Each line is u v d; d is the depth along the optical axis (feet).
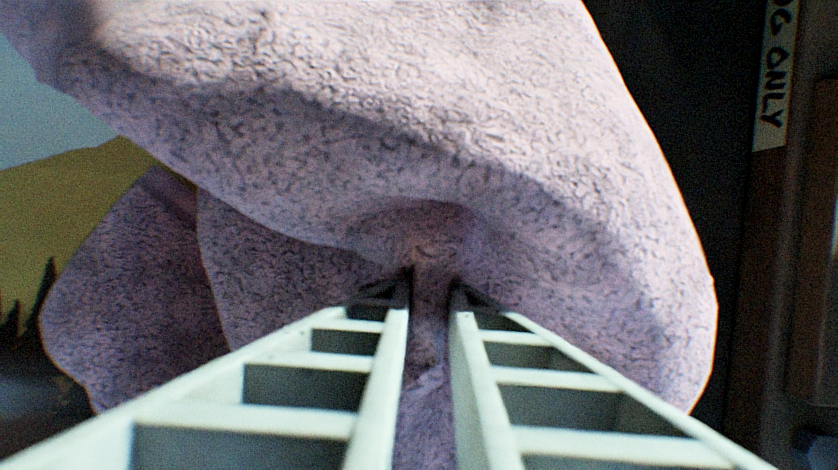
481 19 0.296
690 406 0.318
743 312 0.578
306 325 0.210
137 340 0.390
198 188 0.379
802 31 0.536
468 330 0.220
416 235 0.283
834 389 0.499
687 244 0.285
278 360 0.171
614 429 0.170
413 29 0.273
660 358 0.284
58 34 0.264
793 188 0.534
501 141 0.234
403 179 0.237
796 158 0.533
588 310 0.277
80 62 0.239
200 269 0.439
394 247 0.291
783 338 0.534
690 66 0.585
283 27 0.248
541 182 0.234
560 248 0.250
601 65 0.309
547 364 0.212
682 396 0.303
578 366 0.191
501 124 0.239
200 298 0.431
